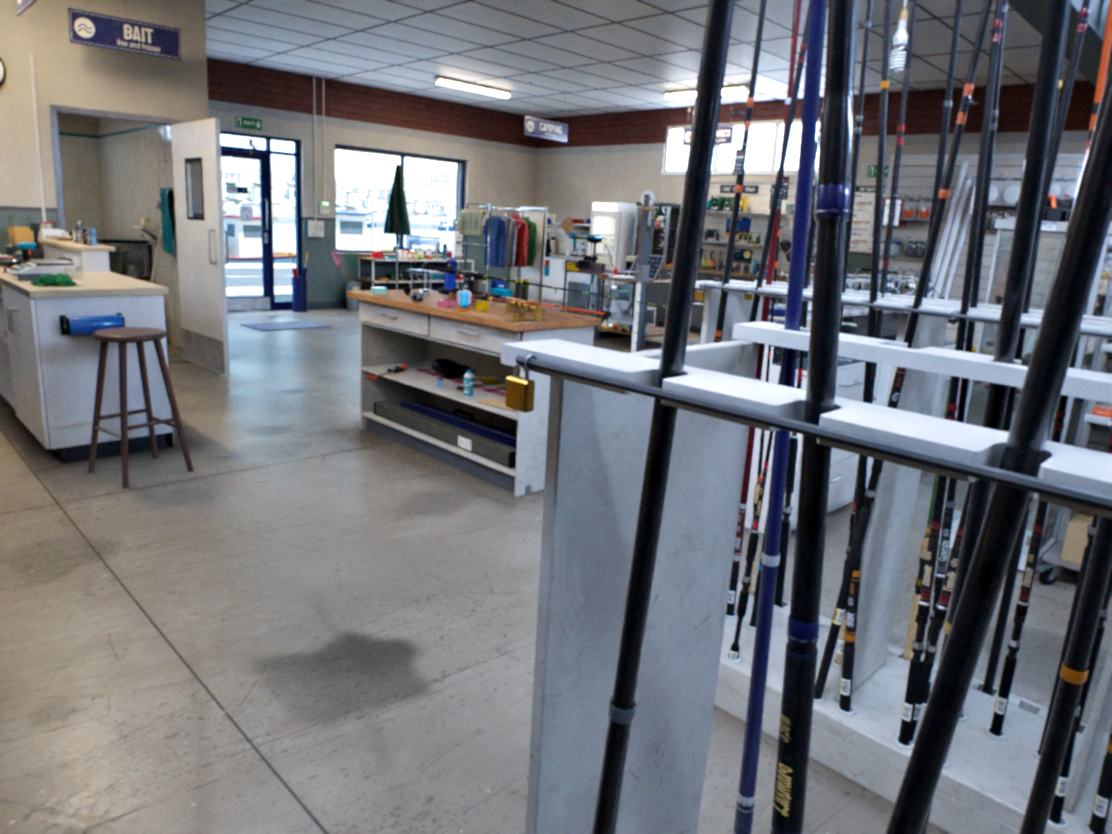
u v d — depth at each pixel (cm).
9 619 243.7
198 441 445.7
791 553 335.9
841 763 195.3
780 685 209.0
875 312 179.8
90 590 266.2
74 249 475.3
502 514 362.0
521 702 219.5
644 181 1171.5
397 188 938.2
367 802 177.5
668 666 94.9
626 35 716.0
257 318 969.6
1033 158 69.5
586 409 73.3
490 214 1022.0
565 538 75.2
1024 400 40.8
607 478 77.9
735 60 789.0
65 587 267.0
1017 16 569.8
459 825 172.4
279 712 207.9
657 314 1113.6
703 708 104.3
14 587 264.2
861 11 590.8
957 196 679.1
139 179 765.3
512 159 1290.2
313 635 247.7
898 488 197.7
